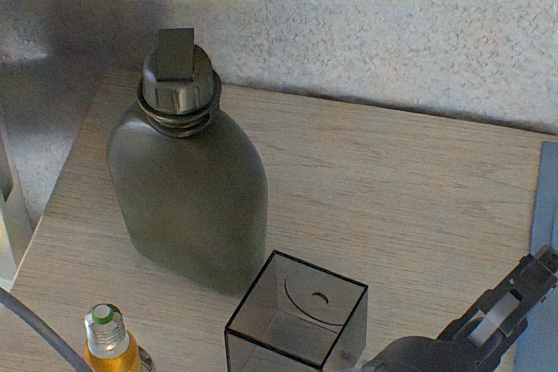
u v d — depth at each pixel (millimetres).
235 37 1210
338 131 1195
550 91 1170
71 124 1353
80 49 1268
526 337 1049
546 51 1137
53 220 1140
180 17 1207
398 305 1076
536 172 1159
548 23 1113
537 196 1138
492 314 790
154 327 1069
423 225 1126
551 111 1187
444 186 1152
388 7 1142
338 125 1200
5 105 1355
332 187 1155
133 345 964
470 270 1095
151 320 1073
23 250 1216
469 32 1141
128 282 1097
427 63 1180
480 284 1086
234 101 1222
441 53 1167
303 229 1127
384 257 1106
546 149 1172
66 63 1287
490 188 1149
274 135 1194
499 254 1105
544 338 1048
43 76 1309
